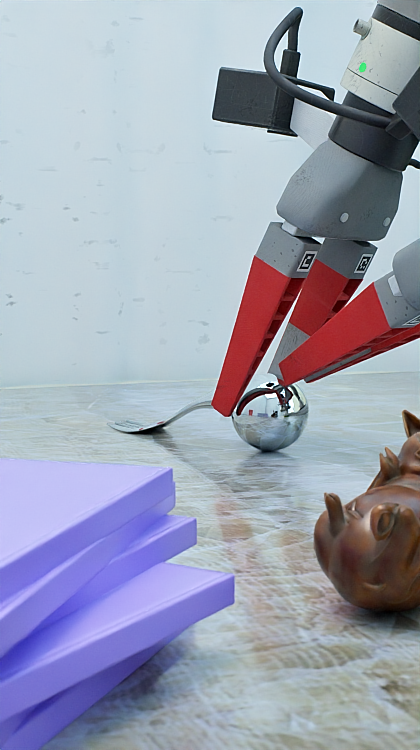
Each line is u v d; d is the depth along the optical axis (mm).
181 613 352
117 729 325
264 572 475
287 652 384
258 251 686
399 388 1038
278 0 1089
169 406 940
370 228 704
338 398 978
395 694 348
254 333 700
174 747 313
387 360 1166
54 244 1072
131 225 1091
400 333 646
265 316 692
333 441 775
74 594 341
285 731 323
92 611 340
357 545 406
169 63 1076
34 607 300
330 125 692
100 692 346
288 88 661
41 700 299
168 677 363
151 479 394
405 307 617
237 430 733
